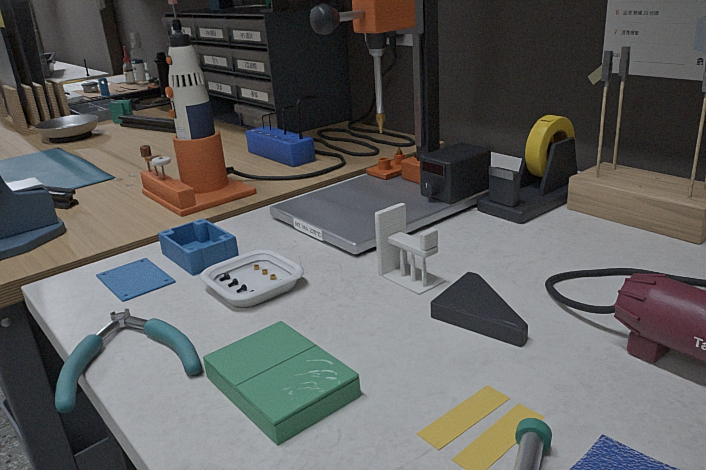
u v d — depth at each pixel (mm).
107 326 471
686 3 611
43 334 667
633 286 393
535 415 361
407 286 512
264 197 745
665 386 377
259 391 372
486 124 859
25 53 1219
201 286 542
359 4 589
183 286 544
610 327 440
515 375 397
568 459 329
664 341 378
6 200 640
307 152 857
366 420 368
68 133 1063
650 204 572
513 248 569
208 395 400
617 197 596
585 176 629
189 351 426
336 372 384
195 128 725
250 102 1040
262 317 486
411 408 375
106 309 516
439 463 332
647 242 561
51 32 2424
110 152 995
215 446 356
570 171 669
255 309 498
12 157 1000
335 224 610
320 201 673
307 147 854
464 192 646
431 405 376
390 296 503
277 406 358
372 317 475
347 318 476
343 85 1057
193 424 375
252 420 372
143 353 451
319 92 1029
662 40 639
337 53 1031
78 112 1215
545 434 325
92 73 1906
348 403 382
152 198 763
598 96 716
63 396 389
